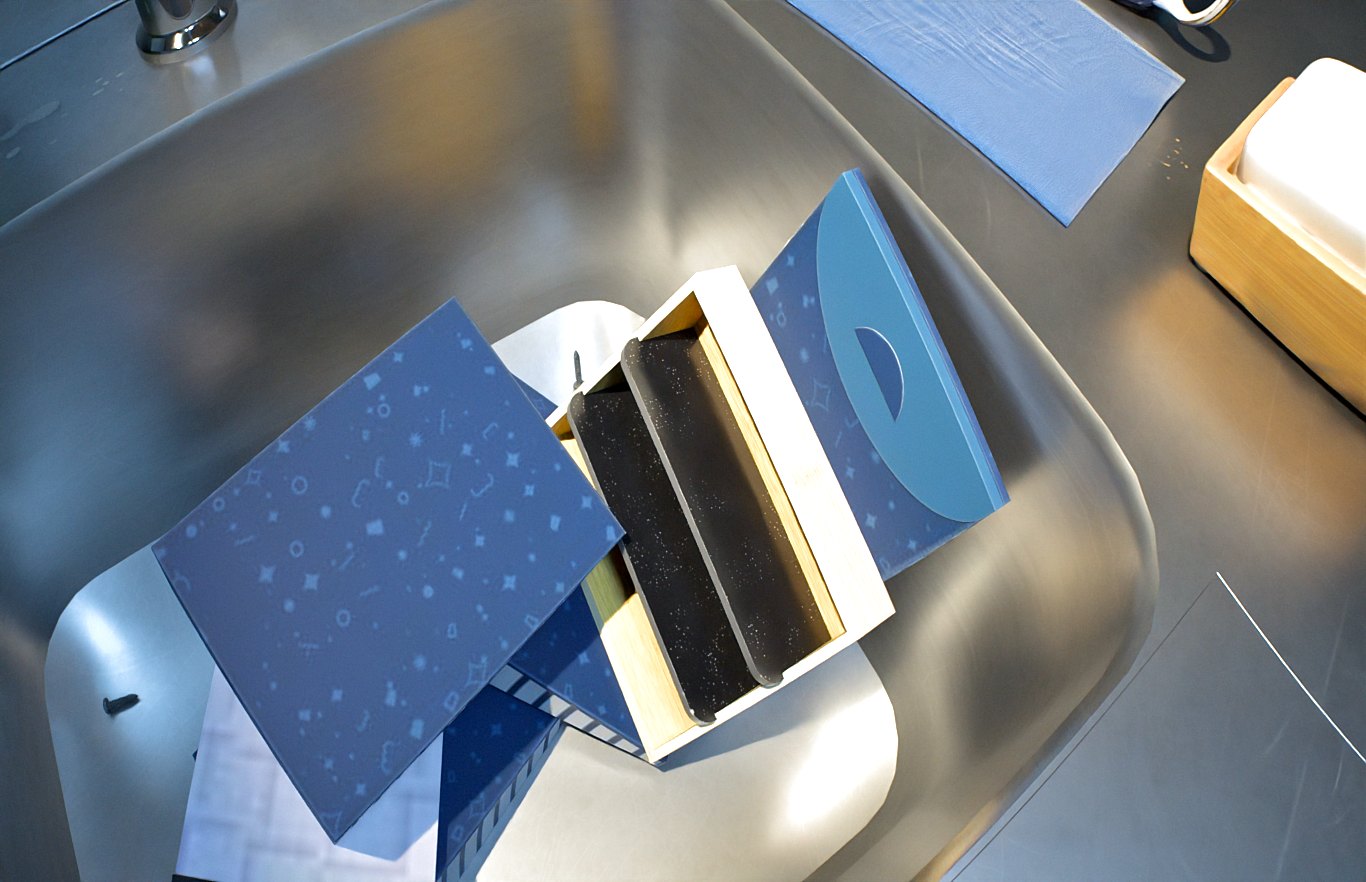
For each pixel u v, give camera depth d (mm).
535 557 325
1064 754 182
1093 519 234
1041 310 248
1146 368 237
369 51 326
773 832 358
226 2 330
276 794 320
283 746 274
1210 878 165
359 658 292
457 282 442
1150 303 251
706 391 353
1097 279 255
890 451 291
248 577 289
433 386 335
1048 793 178
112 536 409
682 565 355
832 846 349
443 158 384
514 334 482
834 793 364
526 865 356
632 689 360
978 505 260
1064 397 237
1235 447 223
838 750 375
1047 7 337
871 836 336
